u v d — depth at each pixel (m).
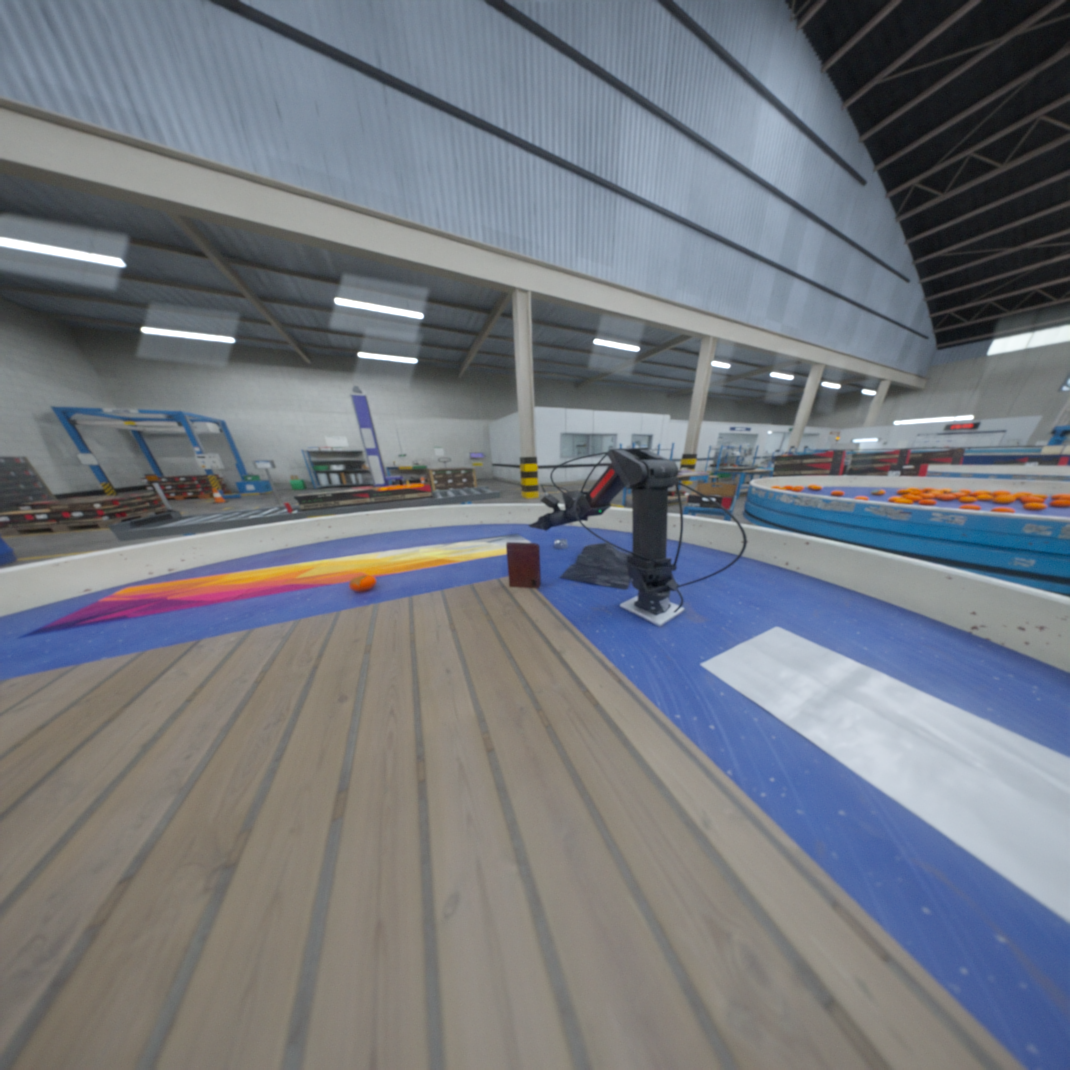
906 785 0.271
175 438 7.801
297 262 4.700
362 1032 0.158
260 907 0.203
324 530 1.125
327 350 8.291
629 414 9.070
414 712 0.357
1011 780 0.273
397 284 5.373
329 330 6.984
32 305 5.709
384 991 0.170
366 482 10.131
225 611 0.608
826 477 2.546
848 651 0.453
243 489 7.668
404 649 0.475
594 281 5.401
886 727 0.326
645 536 0.528
